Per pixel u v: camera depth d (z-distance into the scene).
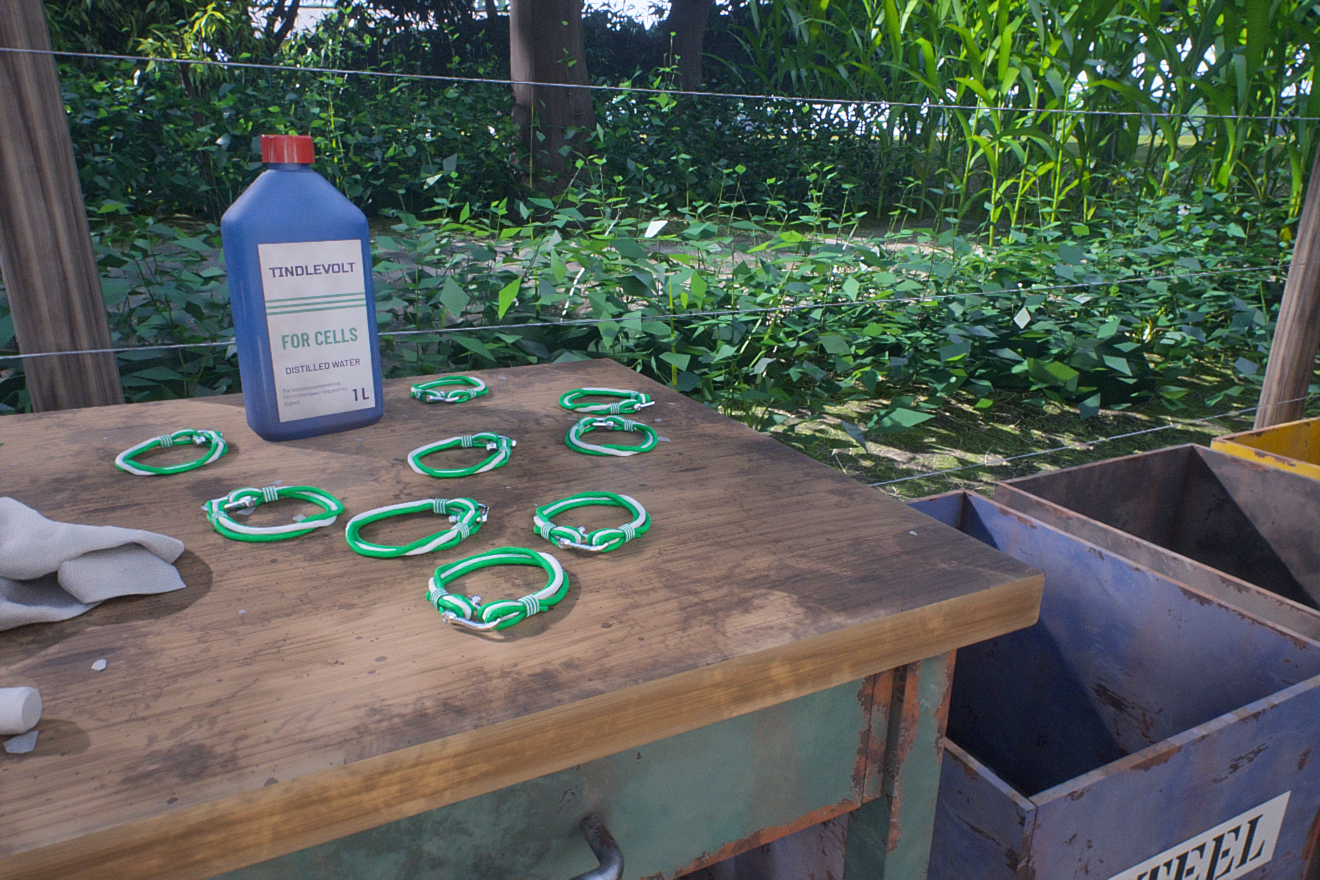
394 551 0.510
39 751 0.344
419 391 0.838
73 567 0.449
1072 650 1.187
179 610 0.451
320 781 0.337
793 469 0.666
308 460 0.673
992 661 1.319
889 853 0.561
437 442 0.696
